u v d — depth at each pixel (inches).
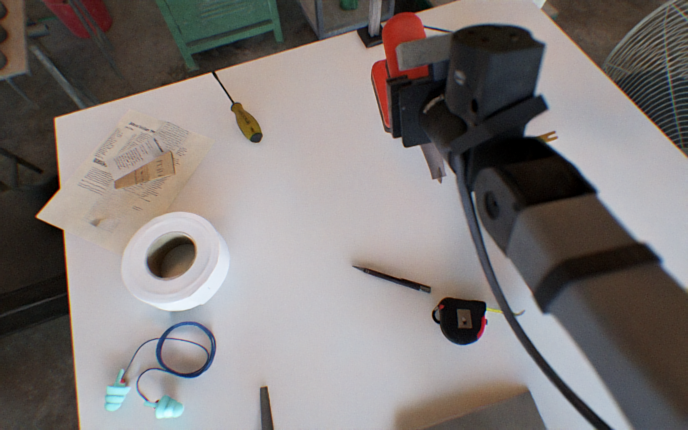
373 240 25.59
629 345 7.06
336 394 21.40
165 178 27.90
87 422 20.88
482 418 20.43
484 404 21.12
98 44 73.65
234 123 30.19
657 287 7.85
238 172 28.11
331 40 34.39
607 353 7.43
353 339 22.73
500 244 11.16
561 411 20.93
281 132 29.75
